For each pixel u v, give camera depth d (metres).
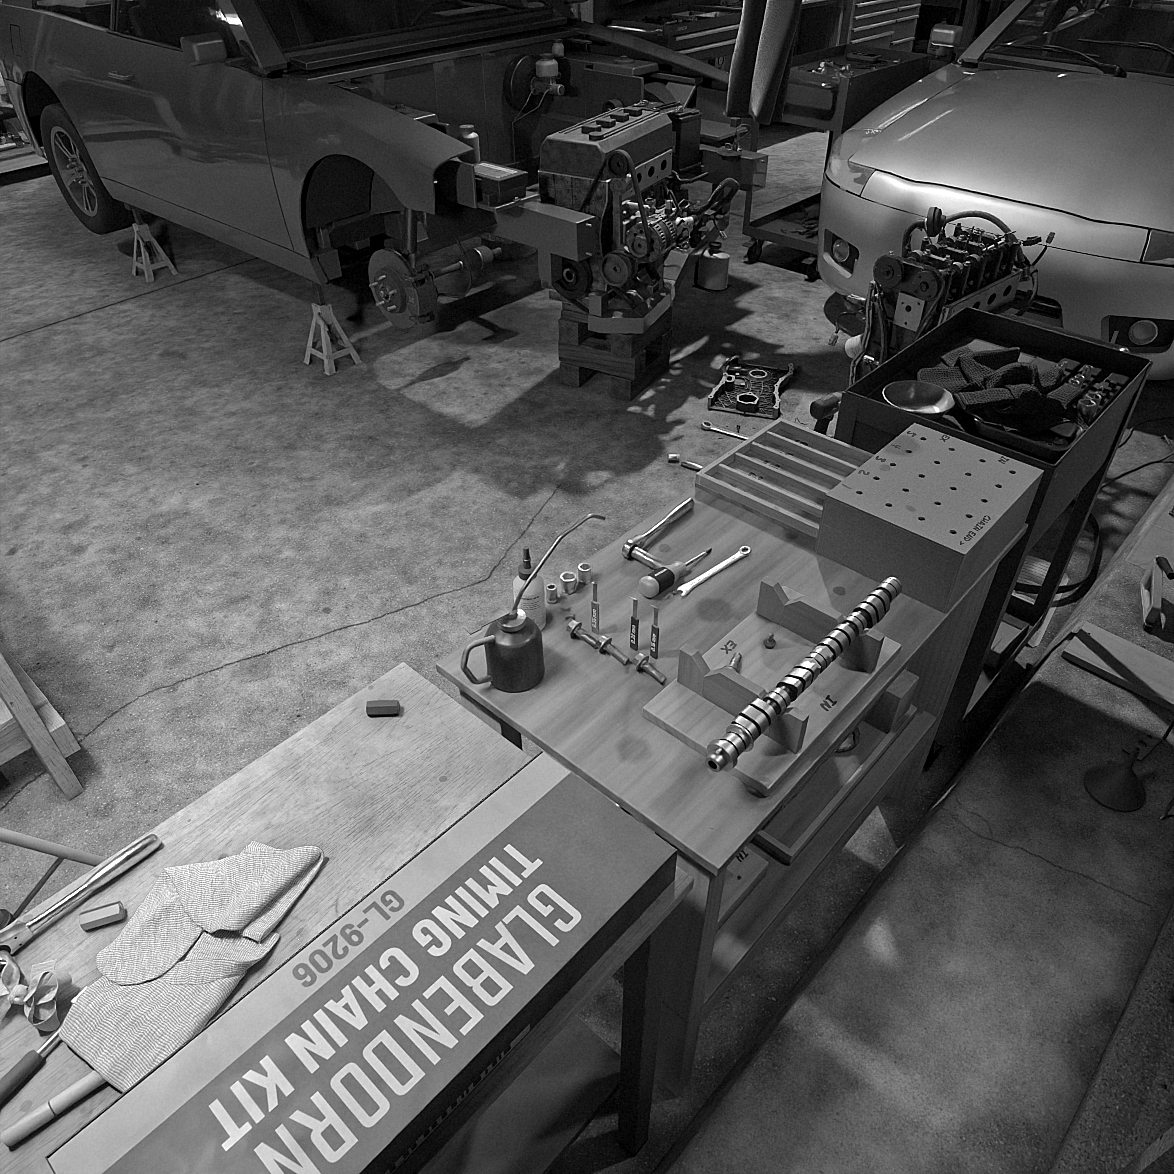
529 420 3.327
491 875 0.901
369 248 4.430
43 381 3.637
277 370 3.673
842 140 3.766
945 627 1.670
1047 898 1.601
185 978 0.863
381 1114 0.730
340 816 1.027
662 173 3.123
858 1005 1.459
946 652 1.697
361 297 4.254
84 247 4.883
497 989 0.811
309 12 4.189
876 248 3.483
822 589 1.389
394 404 3.435
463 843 0.930
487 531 2.797
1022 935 1.547
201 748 2.138
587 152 2.800
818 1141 1.304
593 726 1.181
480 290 4.299
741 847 1.046
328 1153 0.707
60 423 3.364
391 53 3.258
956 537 1.299
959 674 1.815
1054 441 1.599
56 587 2.611
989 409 1.635
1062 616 2.465
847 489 1.397
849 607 1.356
